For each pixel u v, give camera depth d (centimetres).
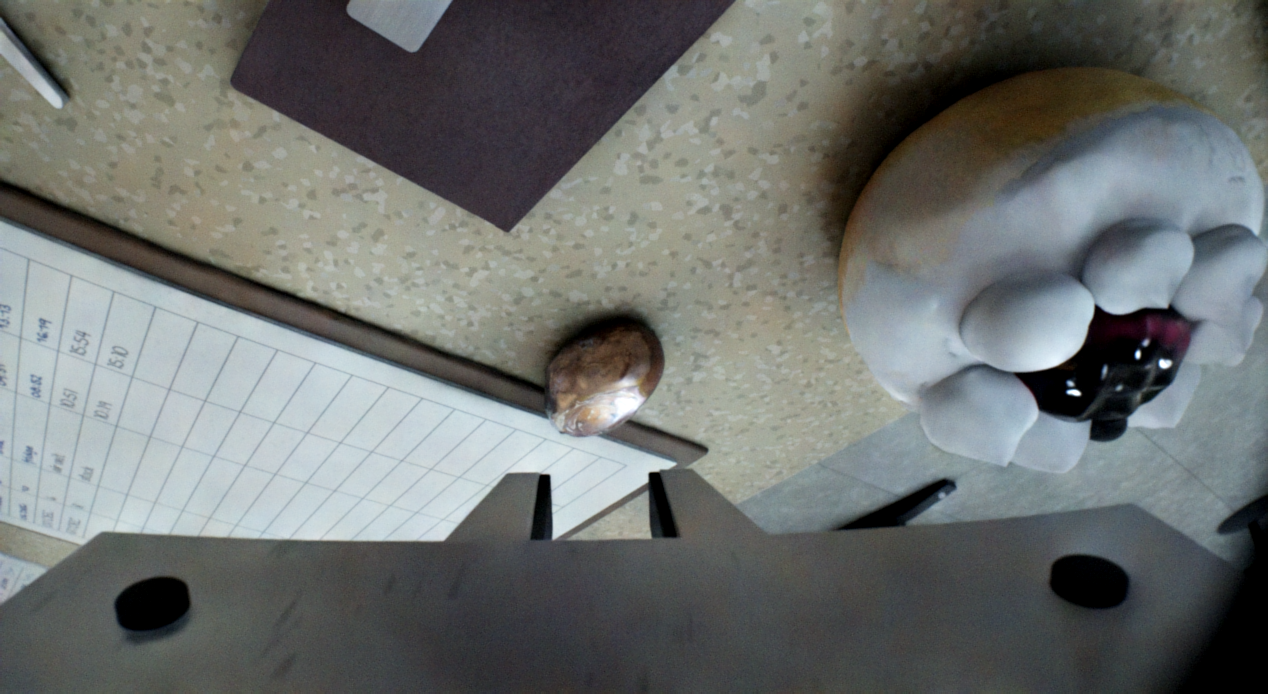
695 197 15.5
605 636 5.0
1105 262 10.3
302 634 5.1
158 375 19.6
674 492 10.8
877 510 199.0
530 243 16.5
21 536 30.1
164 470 23.7
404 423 21.3
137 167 14.8
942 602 5.0
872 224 13.1
